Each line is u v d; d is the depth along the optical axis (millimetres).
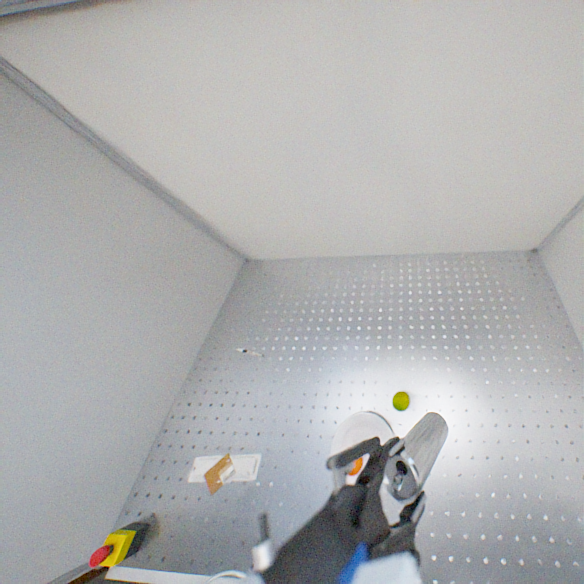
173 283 715
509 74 418
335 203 717
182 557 516
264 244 923
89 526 510
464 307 820
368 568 95
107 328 552
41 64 403
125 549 501
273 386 716
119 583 970
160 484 596
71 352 490
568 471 551
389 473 223
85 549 502
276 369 746
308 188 663
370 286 903
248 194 685
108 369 553
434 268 929
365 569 95
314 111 478
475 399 654
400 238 880
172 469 613
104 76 421
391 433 599
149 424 640
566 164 585
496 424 617
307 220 790
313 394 694
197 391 725
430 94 449
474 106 467
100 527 529
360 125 503
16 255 419
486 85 434
